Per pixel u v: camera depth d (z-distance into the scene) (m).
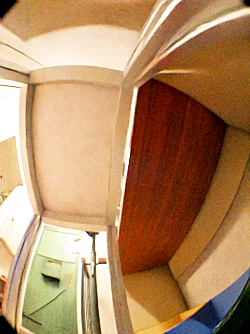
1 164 1.332
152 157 0.359
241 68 0.062
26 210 1.425
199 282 0.417
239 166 0.326
